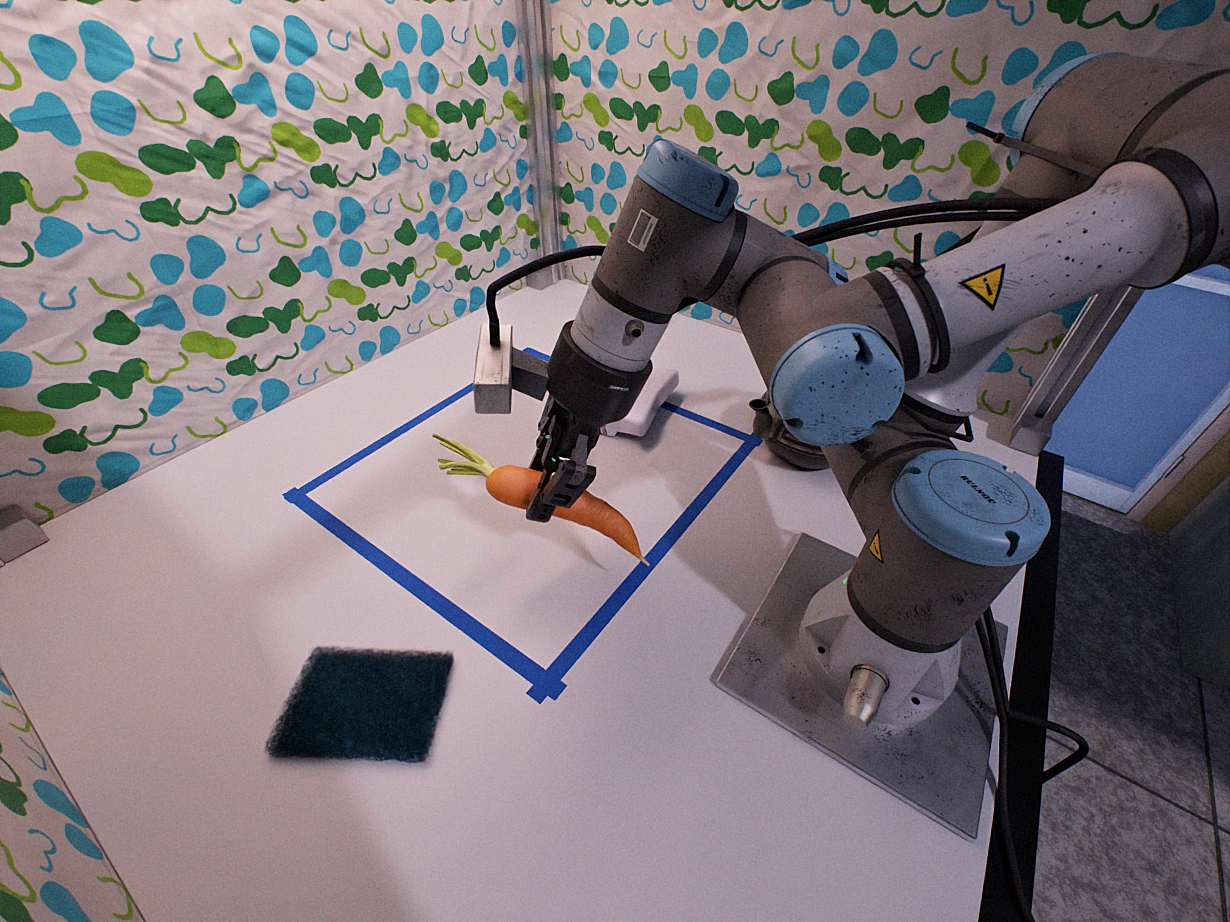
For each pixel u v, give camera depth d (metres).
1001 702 0.412
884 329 0.254
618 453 0.681
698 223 0.313
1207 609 1.422
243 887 0.339
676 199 0.303
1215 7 0.463
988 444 0.712
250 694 0.436
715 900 0.342
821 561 0.543
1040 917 1.011
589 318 0.360
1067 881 1.055
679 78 0.763
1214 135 0.221
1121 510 1.845
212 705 0.428
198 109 0.545
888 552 0.357
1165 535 1.784
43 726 0.410
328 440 0.689
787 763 0.406
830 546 0.559
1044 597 0.530
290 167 0.638
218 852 0.353
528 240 1.024
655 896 0.343
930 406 0.383
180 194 0.561
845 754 0.402
